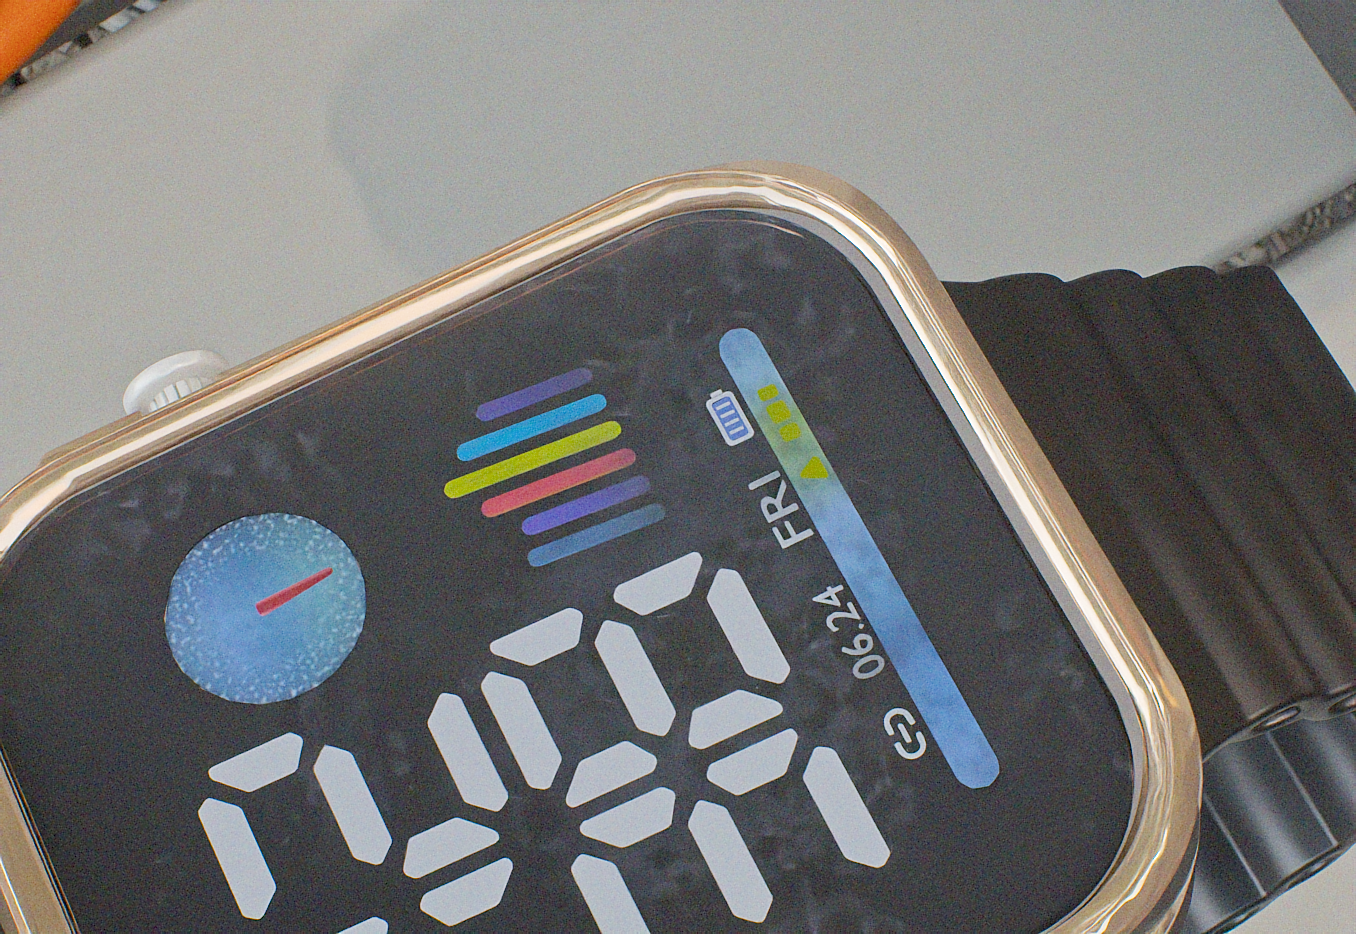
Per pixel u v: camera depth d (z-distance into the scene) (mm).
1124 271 129
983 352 121
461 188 258
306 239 257
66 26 260
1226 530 122
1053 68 261
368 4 257
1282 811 150
